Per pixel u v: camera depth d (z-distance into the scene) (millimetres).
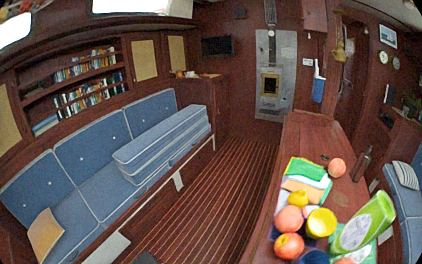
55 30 396
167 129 1133
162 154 1097
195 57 1910
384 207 110
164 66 1640
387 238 313
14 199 287
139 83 1428
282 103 1499
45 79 682
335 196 390
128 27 996
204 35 1680
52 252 322
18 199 324
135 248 845
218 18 1474
